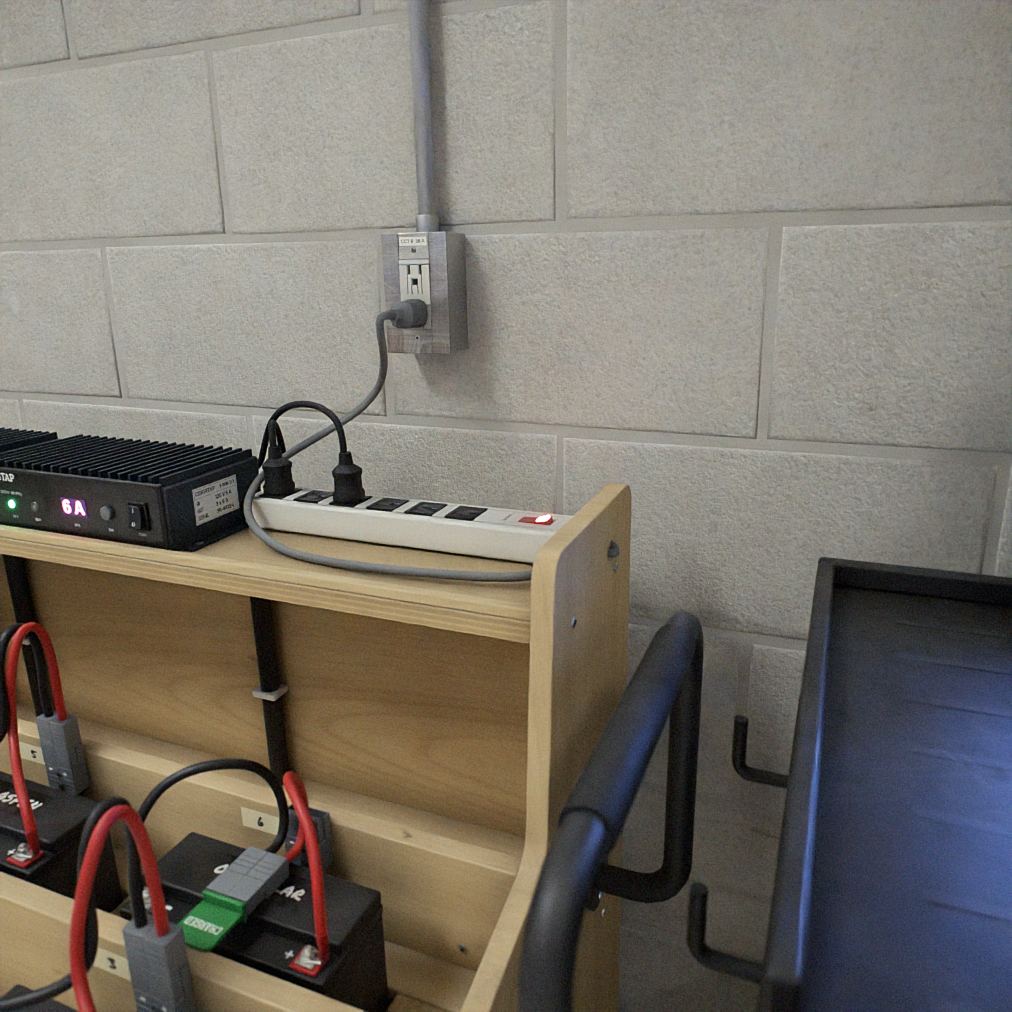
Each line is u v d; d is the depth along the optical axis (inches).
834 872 14.73
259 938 22.68
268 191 35.34
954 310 26.60
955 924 13.54
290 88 33.62
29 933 23.31
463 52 30.49
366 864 26.06
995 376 26.65
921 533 28.84
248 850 24.49
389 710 36.39
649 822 36.53
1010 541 27.79
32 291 42.41
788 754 33.06
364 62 32.09
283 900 23.38
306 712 38.43
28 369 44.10
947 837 15.54
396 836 25.44
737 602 32.15
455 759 35.68
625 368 31.35
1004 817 16.05
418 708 35.71
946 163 25.60
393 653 35.42
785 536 30.72
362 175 33.42
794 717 32.53
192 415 40.46
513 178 31.05
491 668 33.62
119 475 29.50
